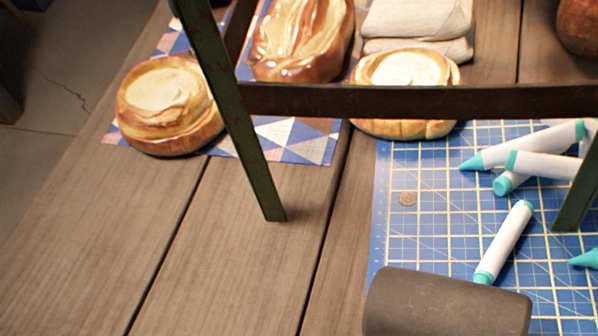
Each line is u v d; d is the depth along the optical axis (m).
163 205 0.394
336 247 0.362
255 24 0.511
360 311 0.331
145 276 0.359
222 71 0.266
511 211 0.348
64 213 0.395
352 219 0.375
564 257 0.339
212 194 0.398
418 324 0.262
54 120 1.655
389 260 0.348
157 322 0.338
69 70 1.785
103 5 1.979
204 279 0.354
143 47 0.502
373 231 0.363
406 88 0.259
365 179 0.396
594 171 0.298
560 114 0.263
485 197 0.372
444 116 0.271
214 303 0.343
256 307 0.339
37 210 0.398
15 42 1.876
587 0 0.422
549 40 0.465
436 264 0.344
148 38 0.509
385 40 0.467
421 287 0.265
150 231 0.381
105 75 1.765
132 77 0.431
